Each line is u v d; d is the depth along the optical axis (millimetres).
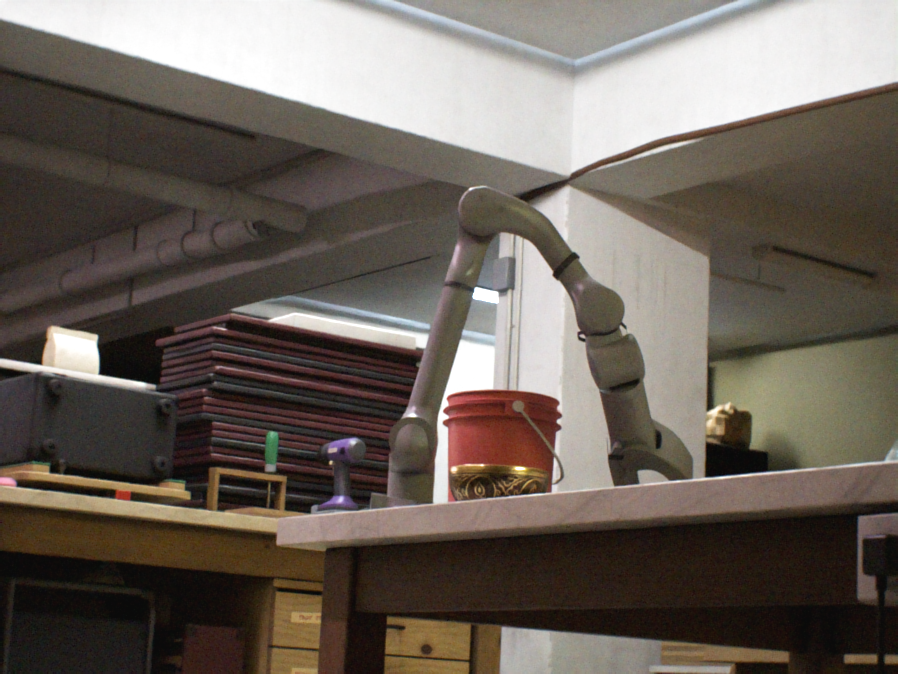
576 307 2643
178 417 4378
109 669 3859
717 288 8015
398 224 6812
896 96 5135
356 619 2597
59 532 3776
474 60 5875
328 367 4512
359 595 2592
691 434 6316
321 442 4475
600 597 2200
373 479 4551
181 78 5290
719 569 2054
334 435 4498
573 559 2249
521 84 5983
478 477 2377
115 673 3866
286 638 4071
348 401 4528
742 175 6358
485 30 5915
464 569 2414
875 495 1822
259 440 4367
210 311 8441
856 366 8616
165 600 5038
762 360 9095
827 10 5270
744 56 5508
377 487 4566
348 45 5580
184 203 6924
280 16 5442
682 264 6394
